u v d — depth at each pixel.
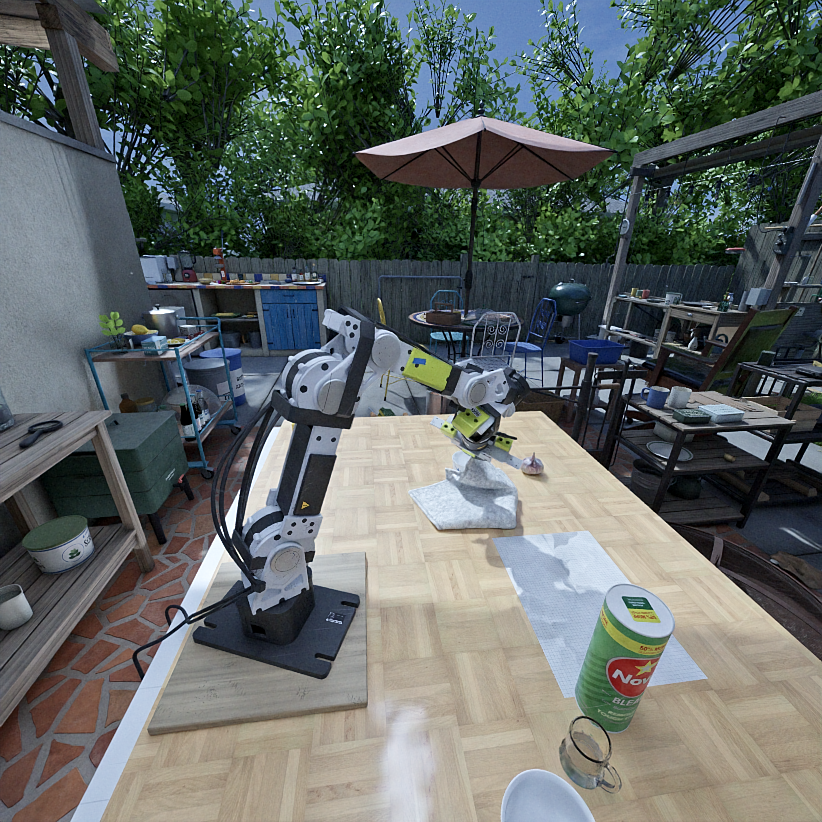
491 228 7.463
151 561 1.633
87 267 1.936
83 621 1.406
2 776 0.993
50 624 1.138
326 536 0.748
